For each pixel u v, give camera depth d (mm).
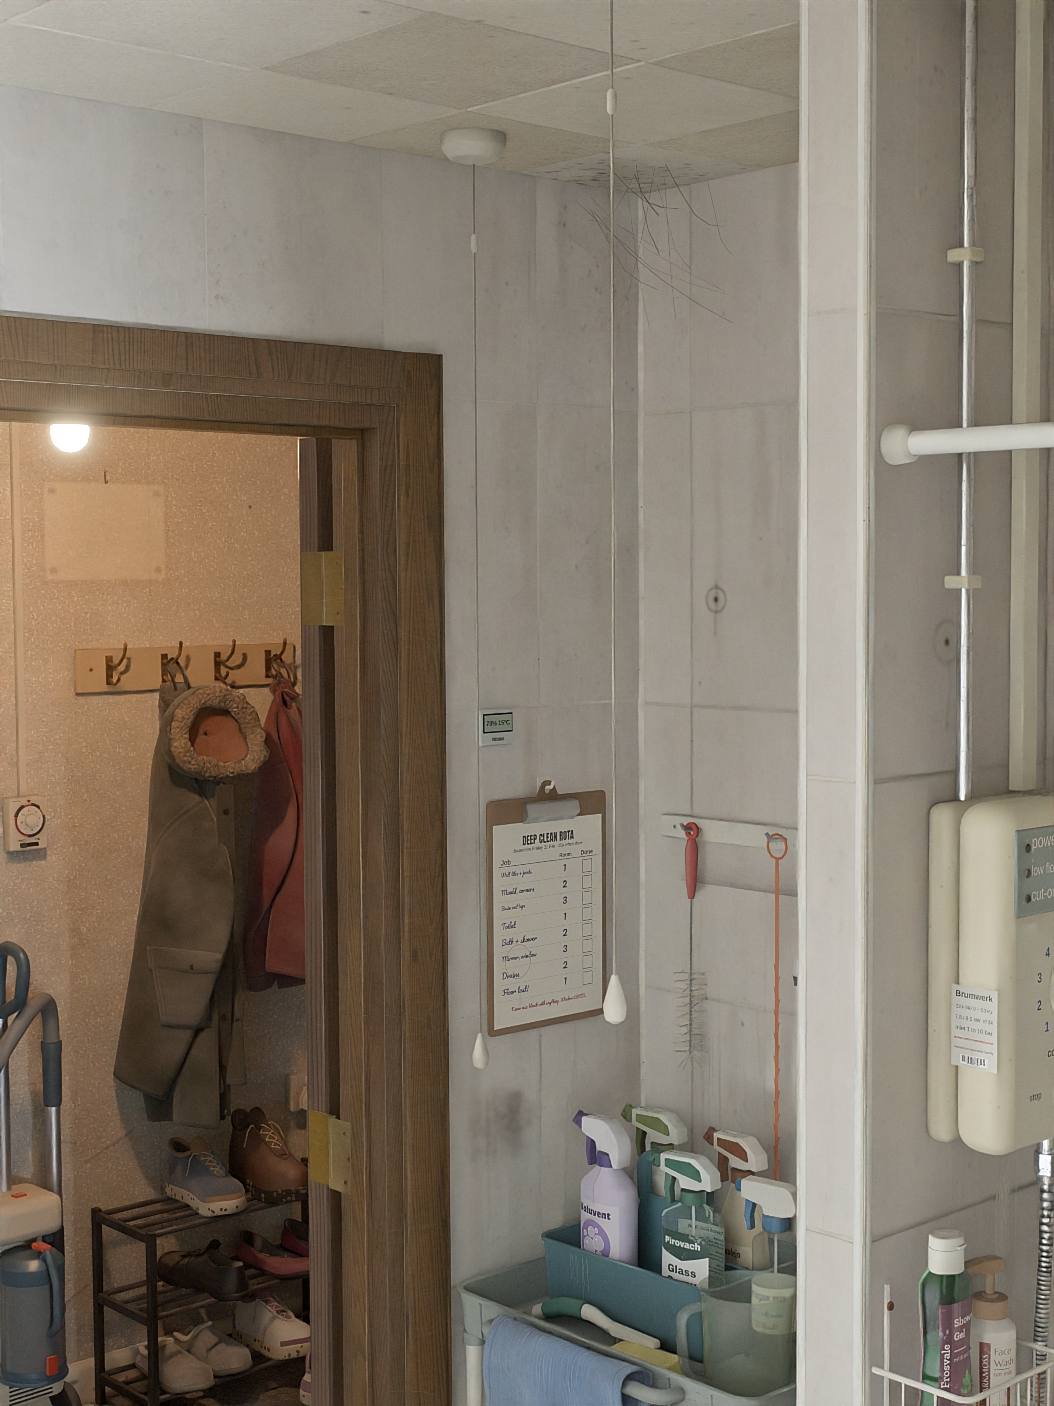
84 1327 4494
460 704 2780
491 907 2820
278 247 2546
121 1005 4521
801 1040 1900
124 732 4496
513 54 2170
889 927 1864
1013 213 1946
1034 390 1953
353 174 2620
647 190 2936
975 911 1849
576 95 2353
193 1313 4686
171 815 4409
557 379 2875
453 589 2763
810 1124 1899
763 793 2849
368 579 2694
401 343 2684
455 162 2733
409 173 2681
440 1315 2781
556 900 2902
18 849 4297
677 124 2507
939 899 1882
